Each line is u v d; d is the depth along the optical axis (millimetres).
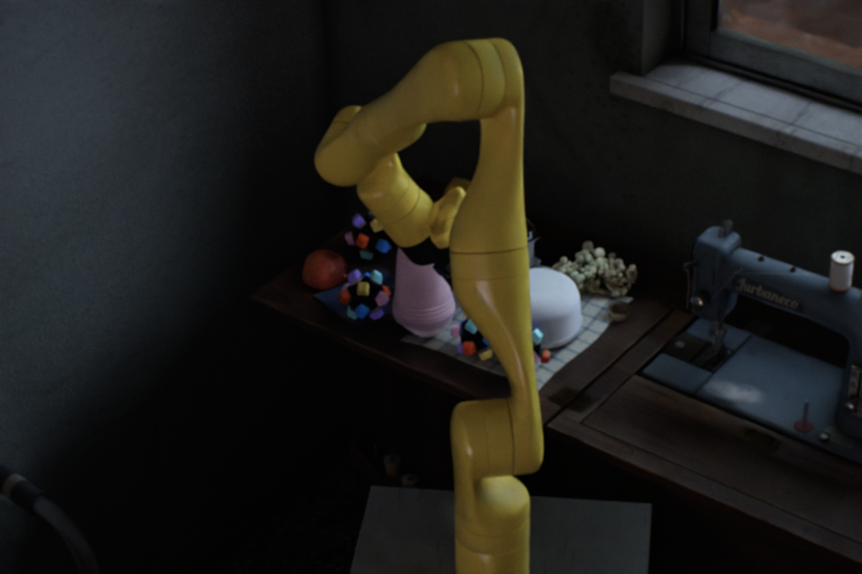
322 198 3475
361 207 3469
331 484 3746
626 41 2903
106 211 3007
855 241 2809
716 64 2929
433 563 2478
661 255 3066
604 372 2769
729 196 2920
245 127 3223
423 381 2950
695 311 2705
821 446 2598
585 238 3058
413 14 3158
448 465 2963
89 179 2950
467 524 2267
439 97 2138
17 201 2836
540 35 3006
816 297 2563
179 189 3136
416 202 2500
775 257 2919
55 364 3028
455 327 2772
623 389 2723
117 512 3286
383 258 3027
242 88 3182
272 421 3582
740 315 2867
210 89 3115
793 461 2577
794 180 2827
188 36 3027
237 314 3381
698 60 2947
